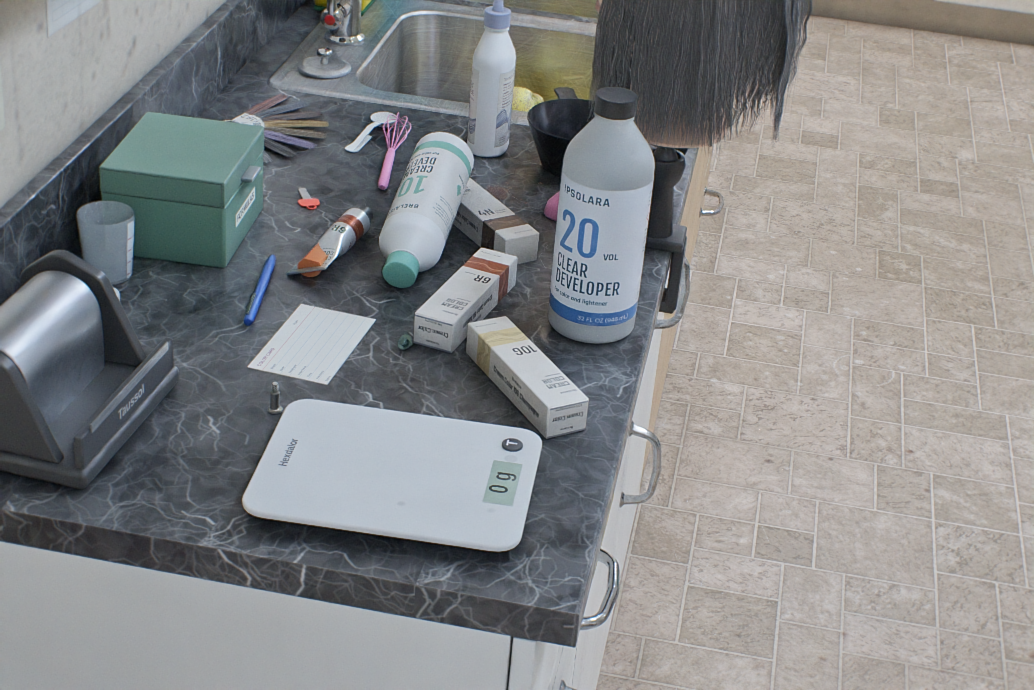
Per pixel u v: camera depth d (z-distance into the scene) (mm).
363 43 2242
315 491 1331
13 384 1306
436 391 1508
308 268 1664
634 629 2650
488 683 1302
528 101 2273
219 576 1301
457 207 1728
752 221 3973
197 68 1972
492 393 1512
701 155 3115
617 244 1547
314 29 2270
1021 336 3584
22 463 1334
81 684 1385
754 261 3793
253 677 1345
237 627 1322
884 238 3949
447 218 1695
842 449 3147
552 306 1609
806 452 3129
